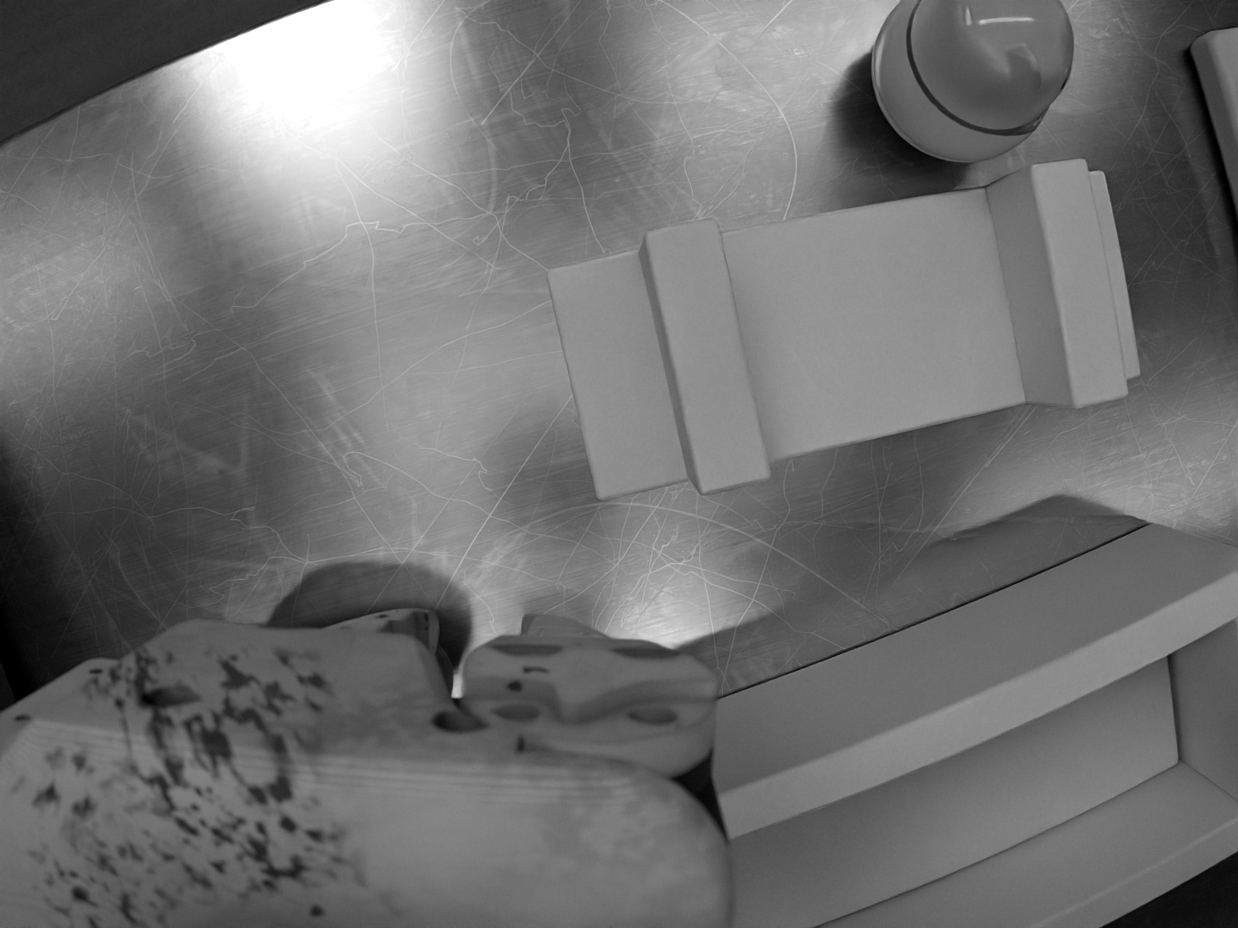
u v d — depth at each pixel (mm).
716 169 223
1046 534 240
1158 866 198
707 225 186
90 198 216
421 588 235
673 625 239
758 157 223
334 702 53
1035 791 230
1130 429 237
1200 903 264
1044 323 201
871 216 214
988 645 210
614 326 216
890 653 229
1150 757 231
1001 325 220
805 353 218
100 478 227
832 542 238
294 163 218
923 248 216
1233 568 189
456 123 218
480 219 222
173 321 222
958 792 229
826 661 239
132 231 218
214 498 229
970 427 235
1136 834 214
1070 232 189
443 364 227
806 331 218
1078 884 206
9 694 225
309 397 226
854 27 219
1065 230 189
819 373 219
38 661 233
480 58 216
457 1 214
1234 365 236
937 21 171
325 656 62
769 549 237
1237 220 229
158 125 214
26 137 212
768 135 222
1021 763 228
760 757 199
